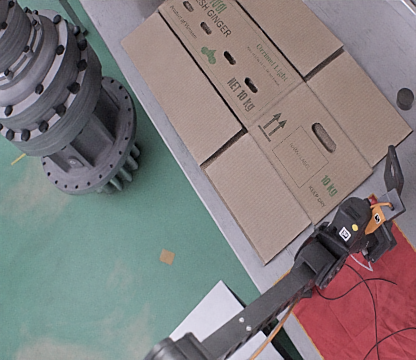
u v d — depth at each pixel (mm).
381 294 1080
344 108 1183
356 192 1146
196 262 2051
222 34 1279
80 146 1769
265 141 1184
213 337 651
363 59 1232
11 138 1482
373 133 1162
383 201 893
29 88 1362
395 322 1061
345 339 1066
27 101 1378
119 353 1997
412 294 1070
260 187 1160
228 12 1296
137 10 1377
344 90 1194
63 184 1871
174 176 2163
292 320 1093
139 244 2105
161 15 1338
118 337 2015
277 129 1188
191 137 1212
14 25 1226
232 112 1240
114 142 1881
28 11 1354
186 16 1313
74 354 2021
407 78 1203
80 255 2132
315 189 1145
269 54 1242
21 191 2268
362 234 923
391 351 1046
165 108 1245
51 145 1548
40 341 2057
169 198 2140
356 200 915
